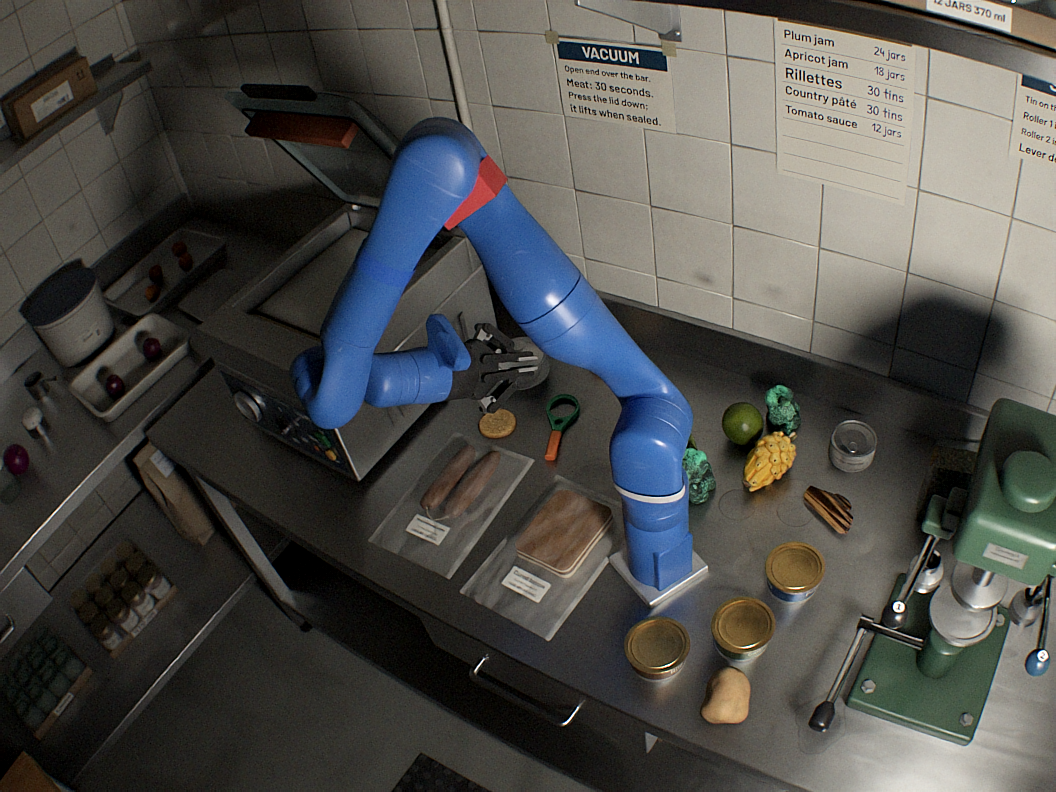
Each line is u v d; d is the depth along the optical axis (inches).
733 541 47.86
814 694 39.39
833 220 45.91
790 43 39.57
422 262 58.15
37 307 70.01
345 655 82.88
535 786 69.34
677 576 45.46
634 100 48.31
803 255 48.99
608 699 41.48
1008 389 45.23
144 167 82.91
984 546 27.35
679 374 59.07
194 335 72.21
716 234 52.01
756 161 46.43
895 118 38.80
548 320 34.65
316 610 78.53
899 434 51.58
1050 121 32.73
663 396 38.67
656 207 53.52
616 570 47.72
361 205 61.16
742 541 47.75
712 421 55.27
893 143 39.91
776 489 50.16
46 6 63.02
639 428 37.39
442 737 74.46
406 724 75.94
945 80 35.47
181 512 82.38
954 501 30.15
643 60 45.86
